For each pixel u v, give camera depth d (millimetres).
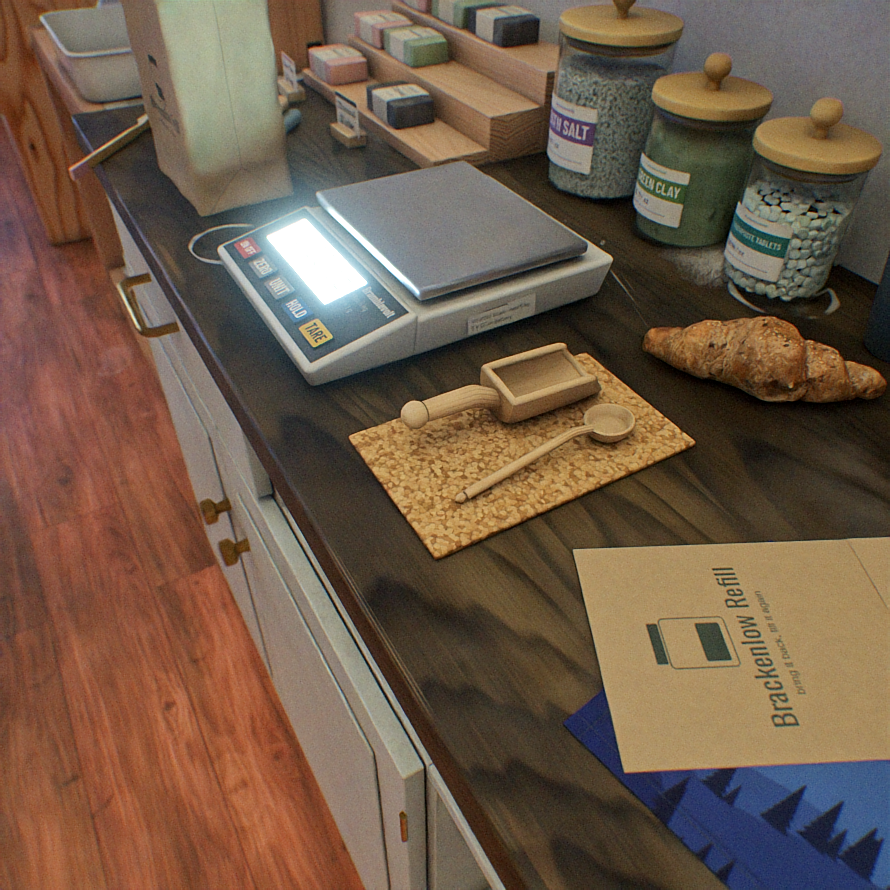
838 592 416
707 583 419
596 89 721
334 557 436
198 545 1609
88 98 1364
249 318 622
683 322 623
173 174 812
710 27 741
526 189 817
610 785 339
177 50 664
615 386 550
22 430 1881
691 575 423
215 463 903
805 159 561
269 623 953
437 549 433
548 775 342
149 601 1501
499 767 344
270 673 1209
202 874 1132
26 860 1145
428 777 543
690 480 485
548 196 804
